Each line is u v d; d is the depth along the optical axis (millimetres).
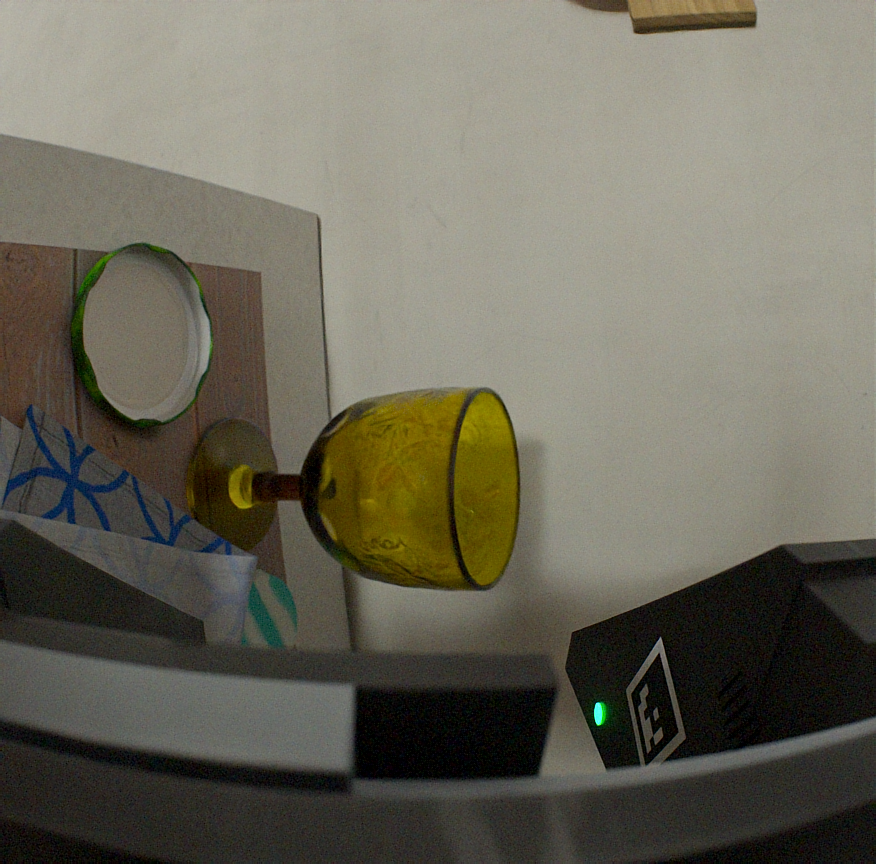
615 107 345
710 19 305
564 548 387
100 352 260
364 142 411
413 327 411
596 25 340
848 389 311
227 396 341
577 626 388
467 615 417
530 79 362
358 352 428
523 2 356
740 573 76
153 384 290
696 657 86
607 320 363
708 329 341
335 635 433
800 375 322
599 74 345
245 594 315
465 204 389
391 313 416
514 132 371
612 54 340
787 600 65
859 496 314
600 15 338
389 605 439
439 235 397
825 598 59
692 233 338
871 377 305
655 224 346
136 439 280
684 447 353
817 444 322
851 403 311
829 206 303
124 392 273
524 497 394
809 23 286
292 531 395
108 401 252
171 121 479
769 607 68
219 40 453
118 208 267
